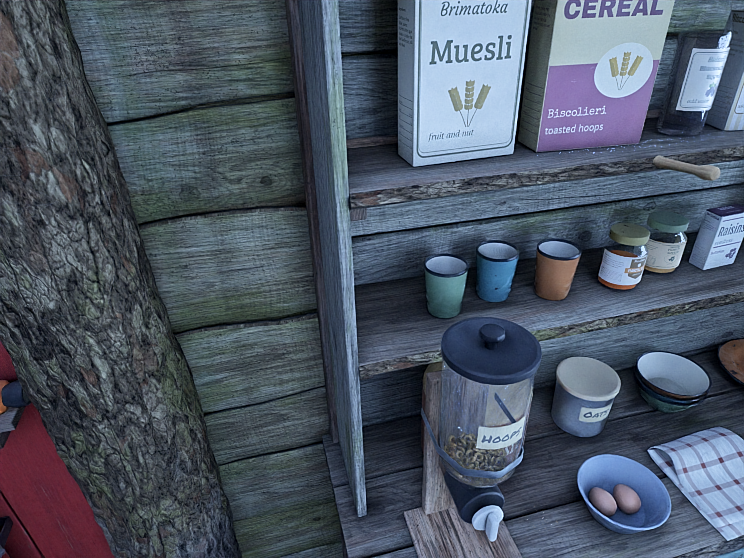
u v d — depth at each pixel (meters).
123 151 0.747
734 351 1.272
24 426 0.915
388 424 1.126
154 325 0.724
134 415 0.732
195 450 0.863
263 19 0.706
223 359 0.978
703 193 1.037
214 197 0.816
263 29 0.712
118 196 0.630
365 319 0.838
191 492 0.877
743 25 0.723
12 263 0.570
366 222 0.874
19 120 0.508
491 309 0.853
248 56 0.724
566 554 0.867
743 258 0.980
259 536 1.279
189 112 0.752
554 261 0.824
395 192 0.618
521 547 0.880
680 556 0.868
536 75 0.676
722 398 1.169
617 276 0.872
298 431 1.126
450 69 0.614
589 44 0.640
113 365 0.680
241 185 0.816
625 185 0.975
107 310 0.642
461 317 0.836
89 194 0.582
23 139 0.516
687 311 0.865
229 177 0.804
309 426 1.127
